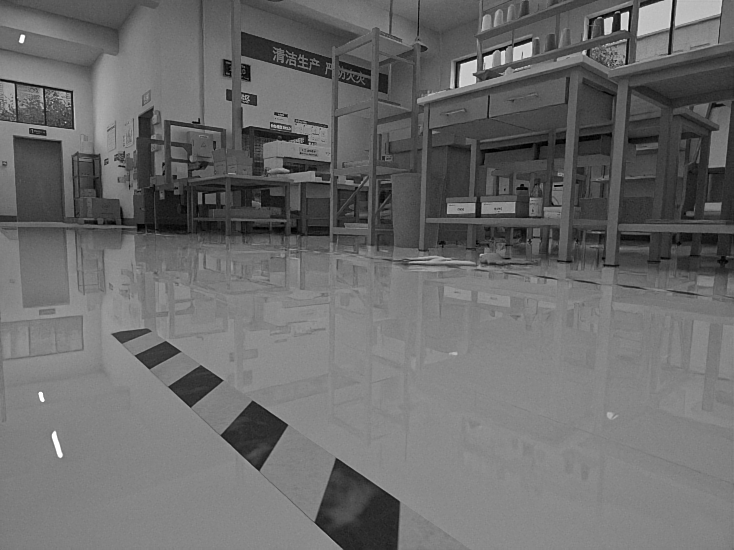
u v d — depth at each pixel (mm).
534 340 641
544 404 410
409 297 996
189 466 293
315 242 3644
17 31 8706
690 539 235
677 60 1705
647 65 1782
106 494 262
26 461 295
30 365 485
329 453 313
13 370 468
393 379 467
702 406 414
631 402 419
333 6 7767
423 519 245
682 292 1173
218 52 8145
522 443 335
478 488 276
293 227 9283
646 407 408
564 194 2112
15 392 410
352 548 222
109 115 10659
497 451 322
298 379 460
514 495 270
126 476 280
